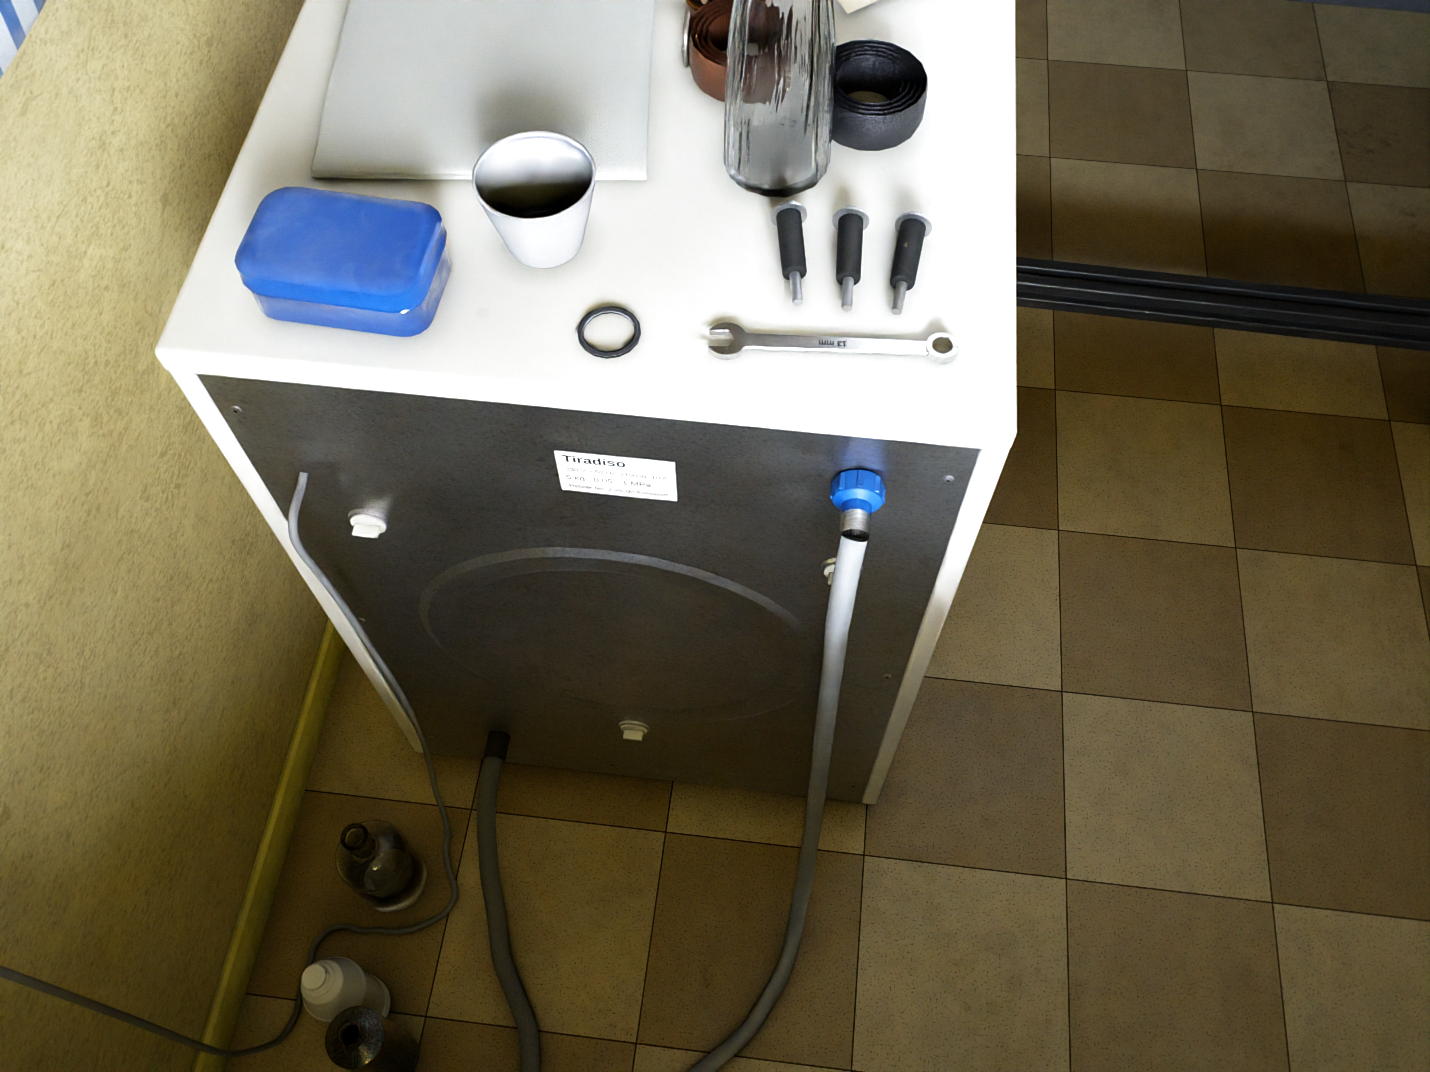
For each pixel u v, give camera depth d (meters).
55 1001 1.057
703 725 1.362
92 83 0.977
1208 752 1.582
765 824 1.538
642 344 0.841
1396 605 1.685
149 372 1.105
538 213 0.892
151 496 1.131
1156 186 2.073
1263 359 1.893
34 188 0.918
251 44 1.235
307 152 0.932
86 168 0.980
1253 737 1.592
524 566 1.061
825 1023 1.423
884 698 1.233
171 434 1.155
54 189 0.942
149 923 1.209
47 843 1.021
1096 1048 1.408
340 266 0.810
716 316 0.852
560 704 1.347
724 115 0.950
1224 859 1.514
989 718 1.606
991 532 1.744
